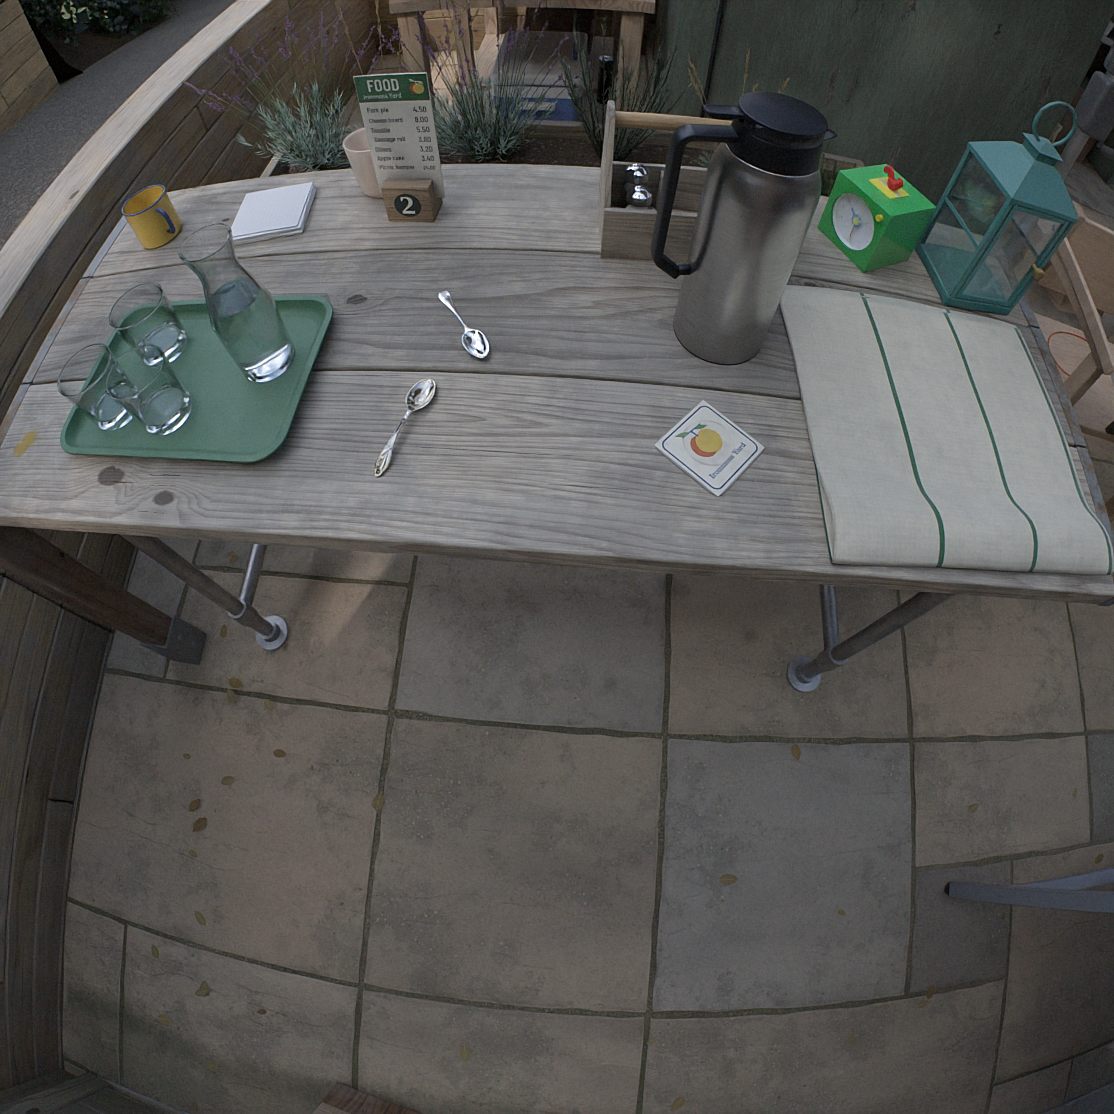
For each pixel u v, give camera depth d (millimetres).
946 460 651
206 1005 1043
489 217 818
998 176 580
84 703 1261
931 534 588
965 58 1033
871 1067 975
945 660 1328
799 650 1348
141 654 1351
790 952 1095
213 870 1164
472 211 825
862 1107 937
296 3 1658
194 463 663
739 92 1305
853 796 1218
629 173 726
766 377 701
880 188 702
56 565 863
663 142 1434
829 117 1318
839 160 1387
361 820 1215
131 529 650
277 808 1221
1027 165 548
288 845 1191
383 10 2294
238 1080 977
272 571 1437
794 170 462
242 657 1350
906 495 618
